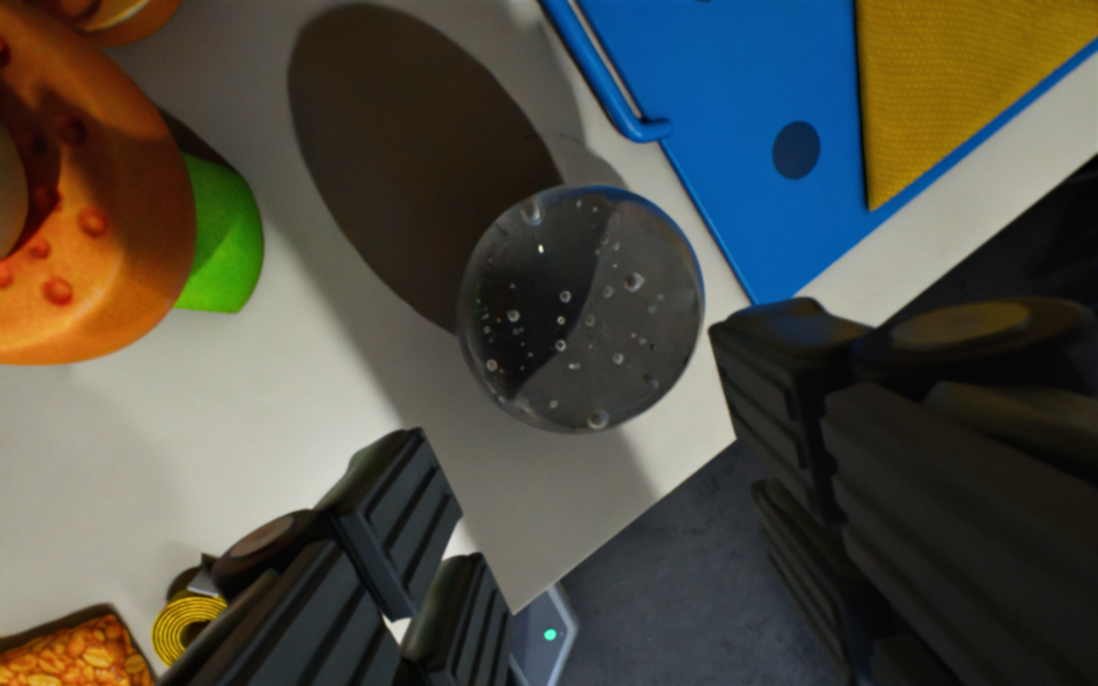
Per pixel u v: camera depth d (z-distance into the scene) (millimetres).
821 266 209
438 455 209
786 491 73
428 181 184
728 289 210
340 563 55
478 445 211
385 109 176
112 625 201
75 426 186
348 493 66
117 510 196
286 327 189
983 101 196
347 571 55
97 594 203
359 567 66
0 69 94
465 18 173
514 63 179
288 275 185
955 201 216
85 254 104
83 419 186
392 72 174
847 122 197
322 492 206
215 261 158
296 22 167
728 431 226
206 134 171
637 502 228
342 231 184
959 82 194
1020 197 220
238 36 165
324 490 206
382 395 200
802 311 60
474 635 80
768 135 193
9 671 190
